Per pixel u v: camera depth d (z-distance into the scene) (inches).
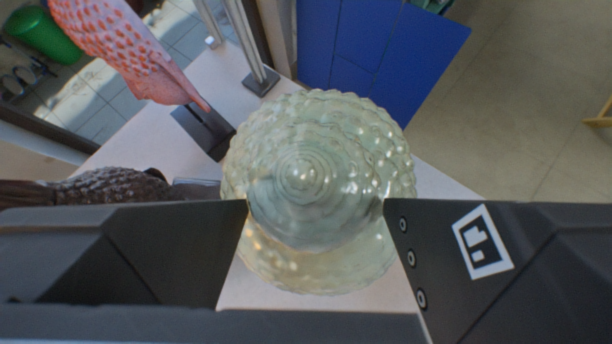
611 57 49.19
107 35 7.92
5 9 58.58
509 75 50.56
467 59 53.02
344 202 4.13
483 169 44.88
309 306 13.25
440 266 2.88
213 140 15.57
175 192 9.92
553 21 53.59
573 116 46.16
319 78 51.07
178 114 16.59
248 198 4.86
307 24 42.84
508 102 48.63
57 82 65.63
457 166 45.63
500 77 50.65
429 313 3.17
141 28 8.32
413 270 3.66
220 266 3.83
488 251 2.07
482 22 55.77
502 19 55.38
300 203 3.65
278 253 5.75
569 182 42.44
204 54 20.39
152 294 2.25
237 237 4.70
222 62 19.86
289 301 13.45
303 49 48.05
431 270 3.10
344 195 4.05
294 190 3.49
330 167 3.78
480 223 2.16
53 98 63.83
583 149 43.98
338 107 6.05
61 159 28.14
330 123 5.08
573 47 50.93
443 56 31.46
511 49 52.54
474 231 2.24
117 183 7.78
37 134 29.18
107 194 7.43
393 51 35.58
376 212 5.24
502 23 55.02
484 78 51.02
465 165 45.51
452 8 58.14
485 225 2.10
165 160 17.41
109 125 58.67
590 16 52.89
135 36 8.30
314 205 3.76
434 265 3.02
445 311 2.78
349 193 4.12
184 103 12.44
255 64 16.38
